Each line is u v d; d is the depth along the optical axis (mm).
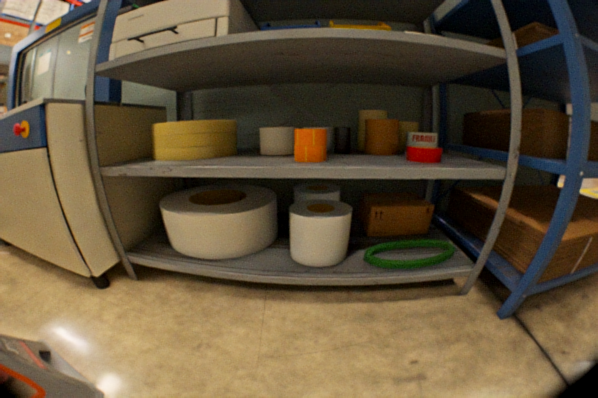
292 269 644
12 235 593
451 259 611
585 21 269
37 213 503
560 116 396
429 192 1065
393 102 976
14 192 505
